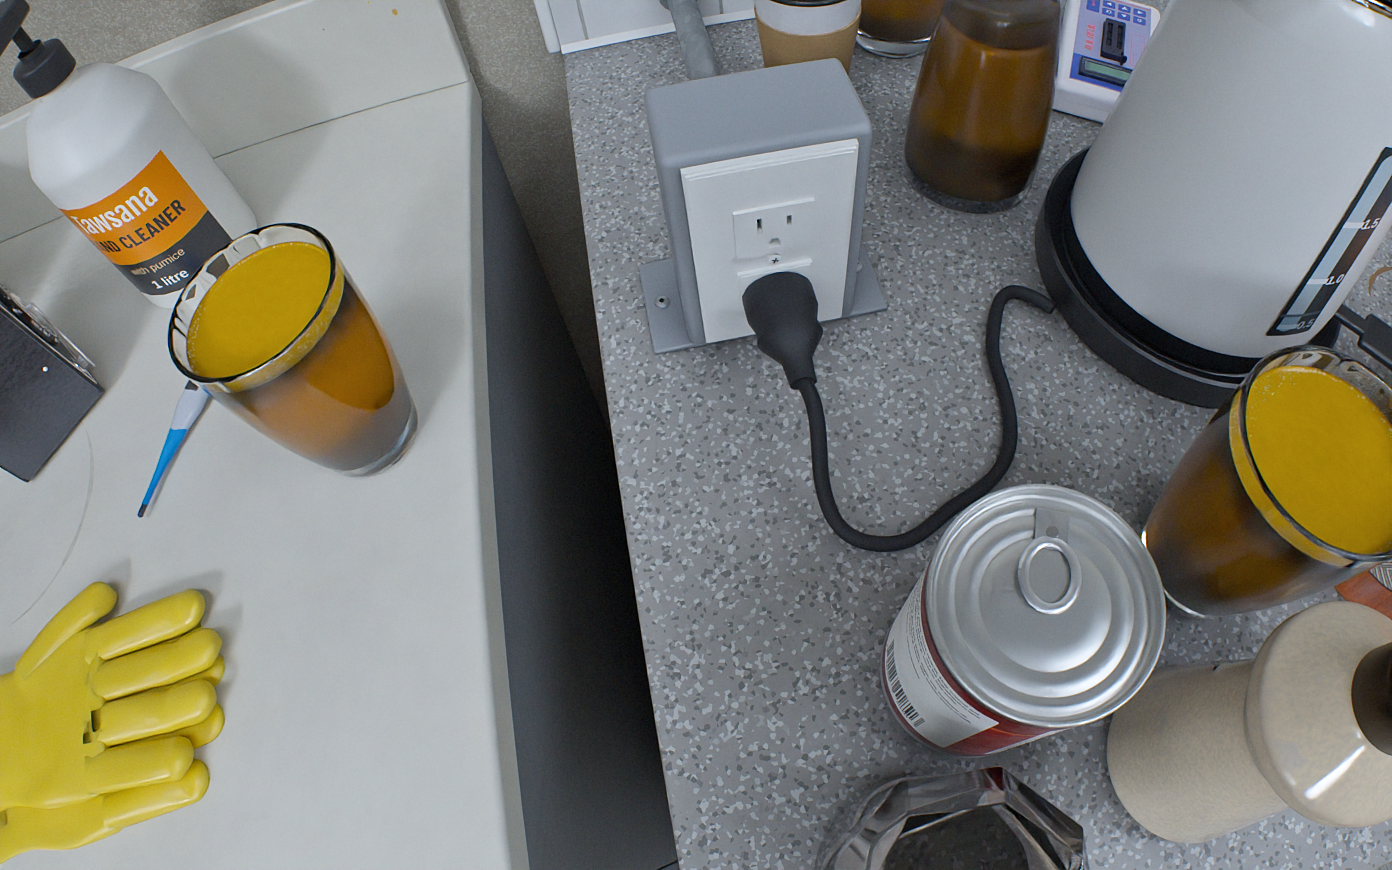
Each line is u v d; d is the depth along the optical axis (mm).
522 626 419
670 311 406
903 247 416
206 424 412
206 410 416
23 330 361
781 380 385
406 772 315
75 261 500
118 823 306
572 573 594
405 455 387
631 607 907
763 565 343
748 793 300
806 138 286
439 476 380
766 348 336
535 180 647
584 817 455
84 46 430
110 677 330
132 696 327
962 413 367
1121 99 322
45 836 306
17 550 388
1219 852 263
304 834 305
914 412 369
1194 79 257
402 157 495
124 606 364
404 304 434
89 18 414
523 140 606
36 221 524
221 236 438
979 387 372
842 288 365
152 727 319
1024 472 350
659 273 419
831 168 294
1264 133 244
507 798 315
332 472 387
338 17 455
